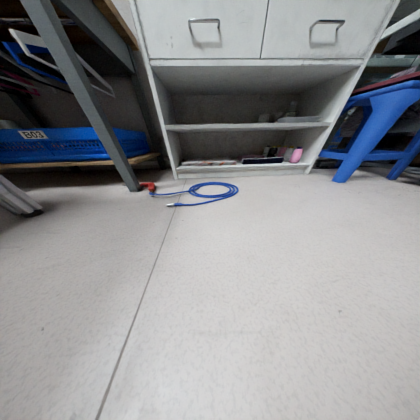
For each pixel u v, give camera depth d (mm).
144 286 207
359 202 451
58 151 556
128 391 121
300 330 156
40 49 426
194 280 214
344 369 129
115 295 196
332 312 171
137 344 148
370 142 532
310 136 737
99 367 134
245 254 260
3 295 200
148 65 454
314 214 388
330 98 609
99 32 436
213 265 239
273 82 616
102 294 198
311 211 404
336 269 226
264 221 361
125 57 587
